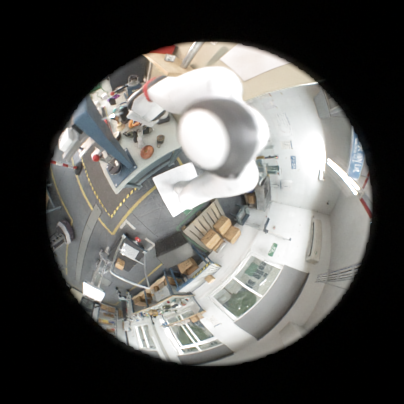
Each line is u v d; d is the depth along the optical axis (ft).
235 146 0.165
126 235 2.594
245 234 6.503
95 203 1.271
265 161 5.263
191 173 2.275
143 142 1.110
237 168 0.255
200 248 6.266
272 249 4.152
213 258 6.078
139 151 1.131
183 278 5.229
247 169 0.422
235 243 6.319
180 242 3.865
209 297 3.270
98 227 1.394
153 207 3.715
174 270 5.014
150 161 1.375
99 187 1.389
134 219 3.091
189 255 4.019
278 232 4.785
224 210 7.110
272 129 2.822
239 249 5.694
